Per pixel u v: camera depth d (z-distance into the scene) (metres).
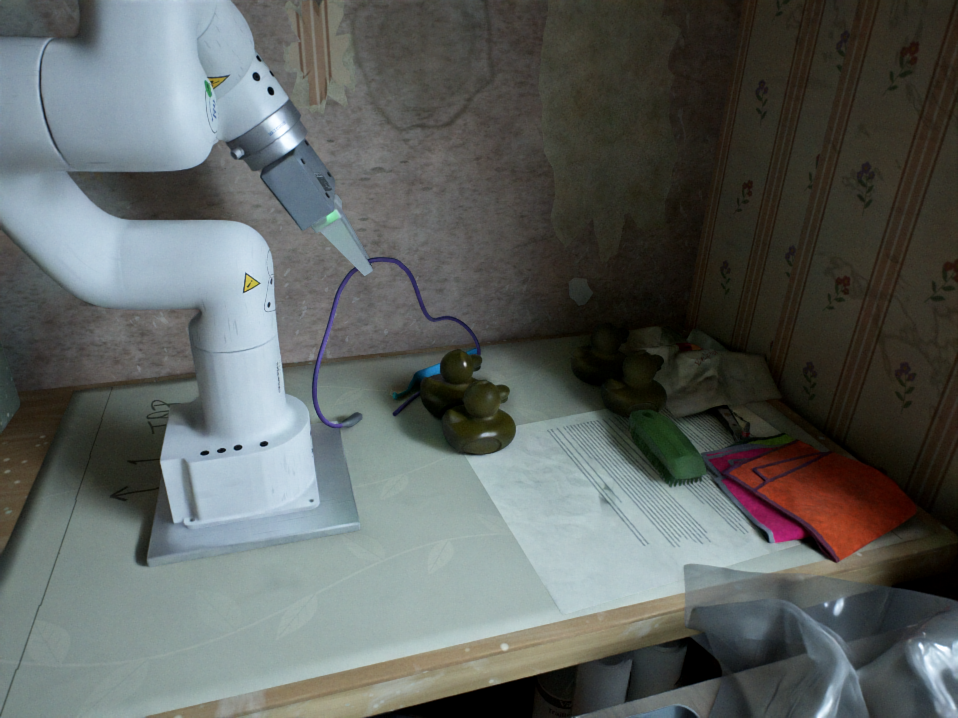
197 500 0.656
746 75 0.985
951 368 0.729
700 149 1.061
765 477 0.754
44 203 0.493
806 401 0.940
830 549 0.668
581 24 0.924
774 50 0.926
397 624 0.584
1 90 0.394
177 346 0.960
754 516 0.717
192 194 0.877
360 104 0.888
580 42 0.934
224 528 0.667
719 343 1.041
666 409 0.912
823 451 0.835
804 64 0.878
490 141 0.959
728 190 1.051
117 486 0.736
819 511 0.700
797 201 0.916
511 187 0.999
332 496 0.715
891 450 0.814
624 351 1.016
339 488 0.727
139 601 0.598
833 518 0.693
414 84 0.896
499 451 0.815
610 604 0.610
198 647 0.557
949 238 0.715
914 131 0.741
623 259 1.110
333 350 1.032
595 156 1.015
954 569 0.751
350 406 0.896
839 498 0.720
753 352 1.036
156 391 0.915
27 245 0.506
